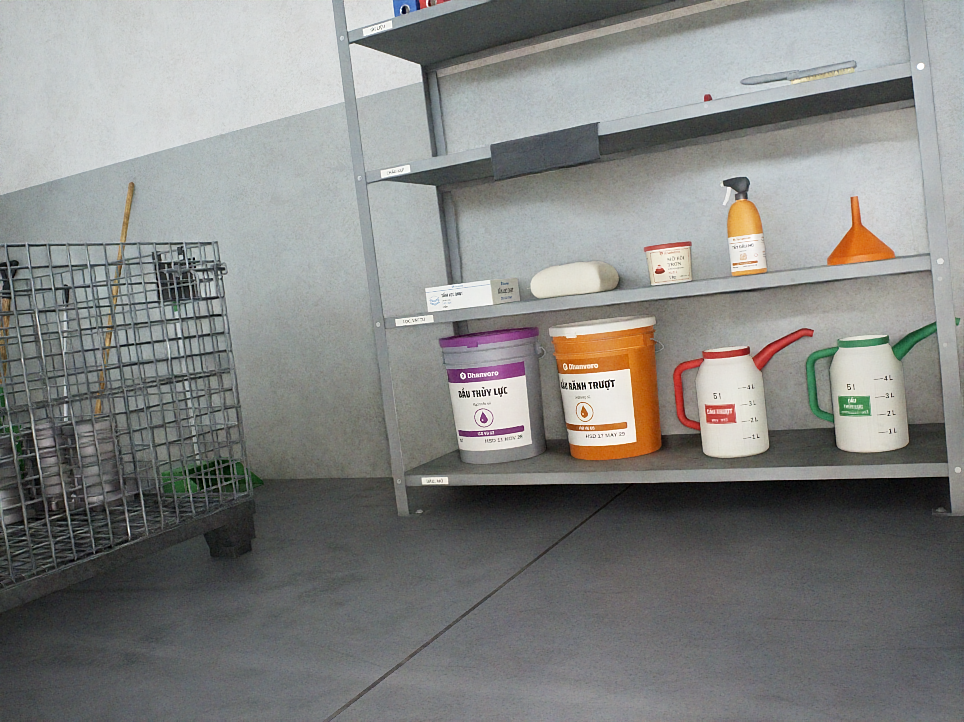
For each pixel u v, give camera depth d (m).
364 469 3.301
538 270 2.897
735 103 2.070
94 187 3.778
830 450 2.230
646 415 2.482
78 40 3.728
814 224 2.501
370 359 3.232
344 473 3.344
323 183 3.238
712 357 2.313
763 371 2.612
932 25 2.306
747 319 2.615
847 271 2.002
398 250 3.127
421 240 3.081
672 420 2.753
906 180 2.380
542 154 2.293
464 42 2.741
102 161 3.739
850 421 2.167
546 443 2.854
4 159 4.029
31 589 1.816
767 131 2.492
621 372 2.443
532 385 2.656
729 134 2.540
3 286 4.039
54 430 1.898
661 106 2.657
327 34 3.158
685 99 2.622
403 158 3.076
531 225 2.890
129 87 3.622
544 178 2.851
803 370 2.560
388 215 3.129
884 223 2.418
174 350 3.669
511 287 2.748
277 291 3.390
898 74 1.907
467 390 2.627
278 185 3.331
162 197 3.604
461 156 2.406
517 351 2.613
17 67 3.923
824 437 2.398
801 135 2.488
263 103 3.320
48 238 3.948
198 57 3.438
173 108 3.525
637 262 2.746
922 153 1.901
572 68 2.767
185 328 3.627
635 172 2.716
